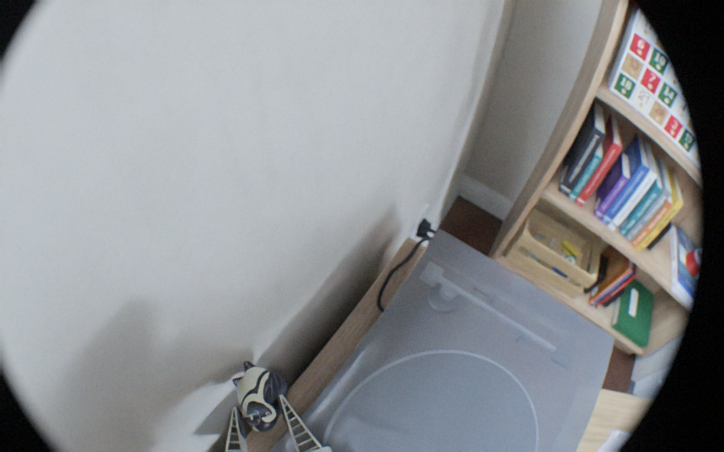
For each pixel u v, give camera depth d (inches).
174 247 6.58
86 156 3.85
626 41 16.37
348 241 16.67
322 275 15.95
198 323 8.74
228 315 10.04
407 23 10.08
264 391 10.43
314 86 7.93
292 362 20.03
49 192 3.46
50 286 3.97
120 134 4.25
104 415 6.27
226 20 4.75
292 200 9.97
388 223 22.13
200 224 6.99
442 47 14.21
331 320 22.81
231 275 9.10
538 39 29.06
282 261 11.48
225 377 12.23
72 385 4.95
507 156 43.50
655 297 33.85
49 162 3.28
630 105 19.16
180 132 5.31
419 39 11.58
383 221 20.68
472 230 50.01
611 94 19.61
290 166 8.95
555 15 25.37
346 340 19.47
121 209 4.92
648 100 17.44
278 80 6.75
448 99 19.88
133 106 4.21
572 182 28.92
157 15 3.64
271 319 13.30
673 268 23.80
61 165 3.50
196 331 8.83
